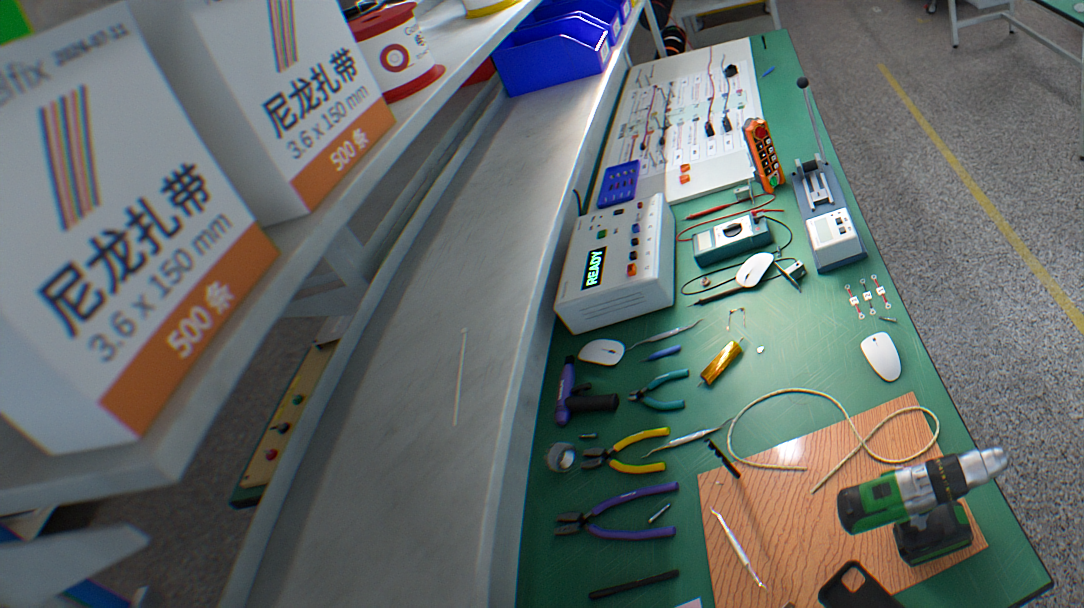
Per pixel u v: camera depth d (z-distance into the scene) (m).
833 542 0.610
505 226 0.627
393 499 0.275
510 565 0.471
